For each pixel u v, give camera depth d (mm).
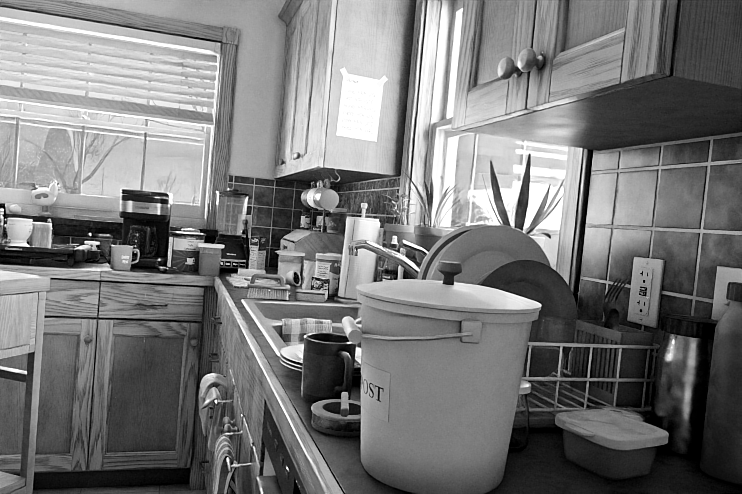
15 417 2450
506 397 679
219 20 3133
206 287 2640
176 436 2633
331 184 3335
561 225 1323
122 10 2987
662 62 658
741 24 683
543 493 699
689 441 865
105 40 2969
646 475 783
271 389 1031
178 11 3075
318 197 2391
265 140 3240
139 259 2691
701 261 975
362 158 2283
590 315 1224
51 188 2951
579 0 811
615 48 721
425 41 2222
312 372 954
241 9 3161
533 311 676
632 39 695
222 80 3142
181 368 2621
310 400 958
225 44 3132
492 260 1201
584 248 1256
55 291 2452
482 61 1066
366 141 2283
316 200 2420
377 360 685
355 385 1088
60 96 2904
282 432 910
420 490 666
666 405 881
